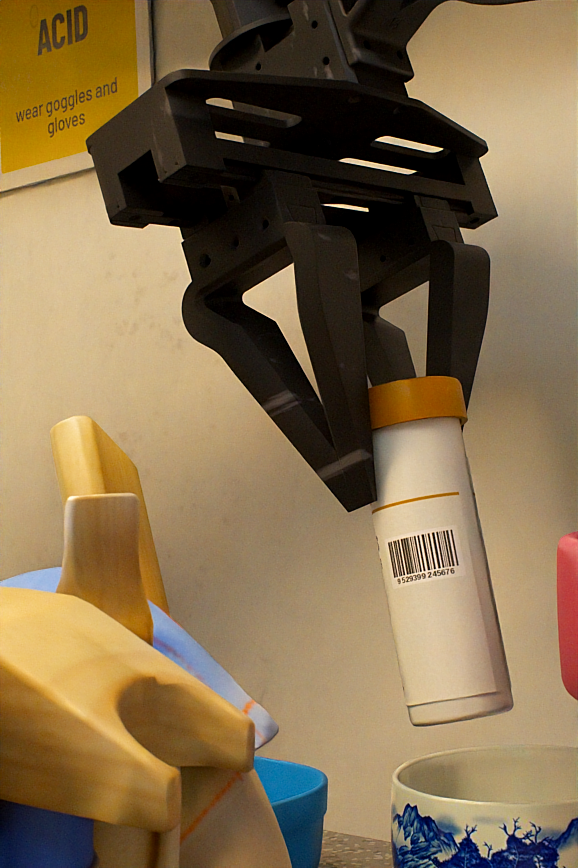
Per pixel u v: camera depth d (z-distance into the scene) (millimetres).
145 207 369
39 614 219
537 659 537
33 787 202
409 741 578
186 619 663
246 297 635
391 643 583
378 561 587
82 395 710
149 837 245
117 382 692
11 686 202
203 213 387
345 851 513
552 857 379
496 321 547
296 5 402
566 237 527
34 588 312
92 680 208
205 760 221
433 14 565
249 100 374
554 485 531
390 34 402
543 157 533
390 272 431
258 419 631
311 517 611
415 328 573
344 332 372
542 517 535
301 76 402
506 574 546
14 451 746
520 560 542
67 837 214
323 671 608
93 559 244
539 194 534
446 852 389
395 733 582
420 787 443
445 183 444
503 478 546
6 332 750
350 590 597
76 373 713
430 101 567
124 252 688
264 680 630
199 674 297
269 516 627
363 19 389
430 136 436
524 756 455
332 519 603
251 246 376
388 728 585
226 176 364
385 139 582
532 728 539
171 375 667
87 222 705
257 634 633
